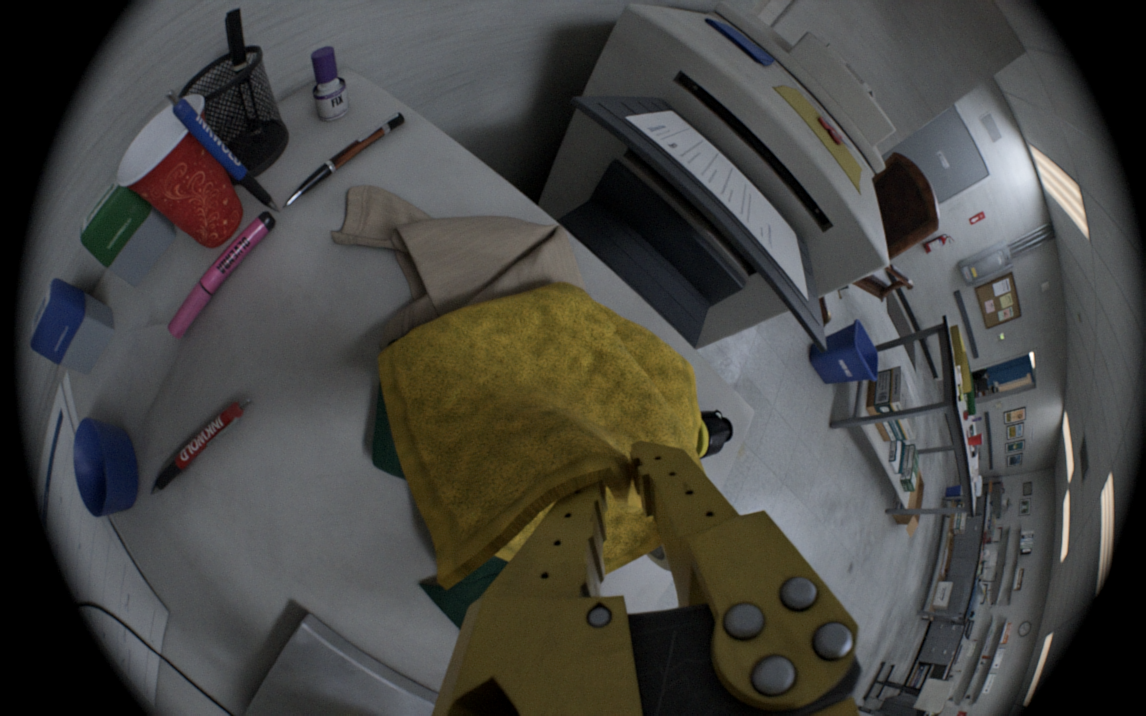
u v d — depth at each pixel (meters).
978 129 1.149
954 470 3.579
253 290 0.154
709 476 0.245
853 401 1.945
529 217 0.249
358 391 0.172
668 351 0.203
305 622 0.104
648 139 0.274
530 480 0.092
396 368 0.148
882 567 1.743
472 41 0.346
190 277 0.128
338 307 0.178
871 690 1.329
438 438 0.127
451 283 0.196
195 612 0.065
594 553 0.070
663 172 0.257
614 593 0.192
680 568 0.059
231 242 0.150
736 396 0.278
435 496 0.101
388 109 0.228
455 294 0.196
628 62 0.409
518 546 0.154
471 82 0.430
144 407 0.090
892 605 1.753
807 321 0.275
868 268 0.413
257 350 0.148
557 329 0.180
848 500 1.671
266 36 0.112
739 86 0.348
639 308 0.263
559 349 0.176
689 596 0.052
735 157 0.443
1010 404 2.267
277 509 0.130
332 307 0.177
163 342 0.109
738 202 0.320
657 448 0.101
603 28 0.537
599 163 0.616
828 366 1.694
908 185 0.961
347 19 0.172
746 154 0.427
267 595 0.105
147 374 0.096
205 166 0.093
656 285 0.620
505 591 0.054
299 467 0.144
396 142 0.223
